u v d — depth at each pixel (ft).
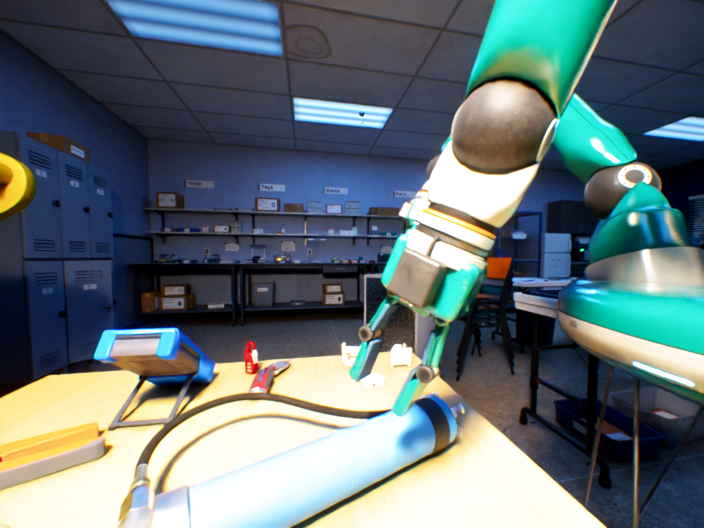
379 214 16.079
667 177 19.023
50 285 6.863
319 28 7.464
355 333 12.394
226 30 7.524
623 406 5.531
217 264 13.197
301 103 11.102
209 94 10.515
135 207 13.418
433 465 1.086
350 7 6.832
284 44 8.002
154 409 1.479
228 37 7.764
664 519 3.628
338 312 16.831
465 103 0.695
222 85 9.958
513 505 0.912
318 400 1.575
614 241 1.601
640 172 1.648
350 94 10.498
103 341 1.279
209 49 8.230
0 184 2.721
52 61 8.749
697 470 4.463
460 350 7.652
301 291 16.348
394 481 1.008
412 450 1.014
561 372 8.247
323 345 10.710
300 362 2.140
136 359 1.326
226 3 6.721
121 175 12.419
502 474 1.042
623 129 13.326
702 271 1.391
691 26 7.375
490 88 0.651
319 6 6.788
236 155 15.296
